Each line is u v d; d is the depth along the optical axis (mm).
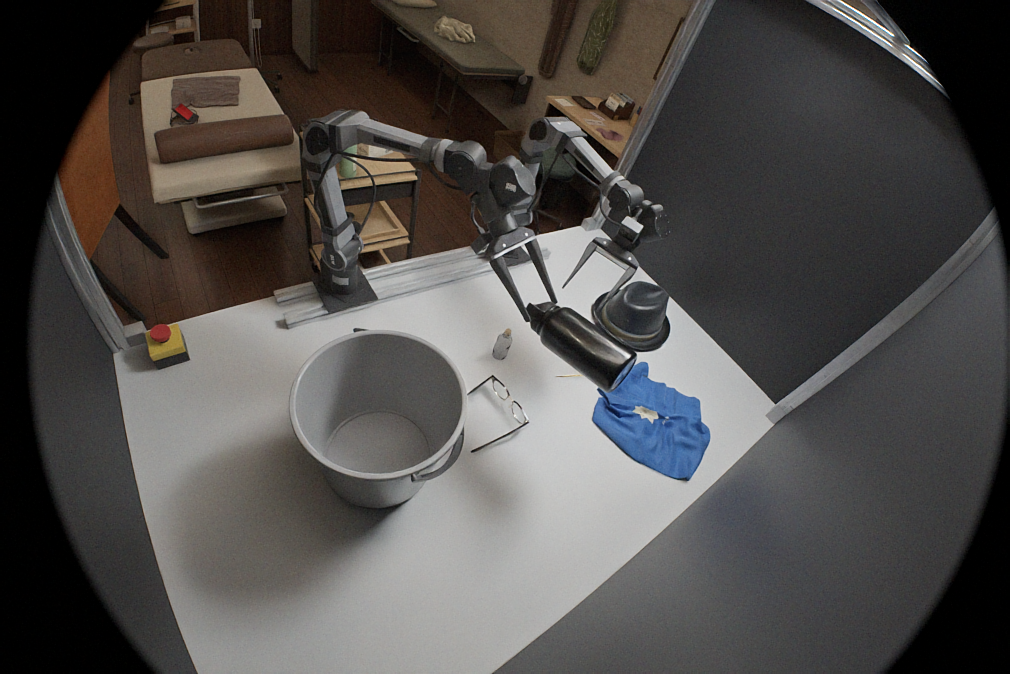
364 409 903
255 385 880
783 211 1110
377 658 648
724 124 1157
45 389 435
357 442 865
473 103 4176
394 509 809
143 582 533
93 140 1340
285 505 755
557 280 1378
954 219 797
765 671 193
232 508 723
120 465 644
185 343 878
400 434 902
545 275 831
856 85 869
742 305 1293
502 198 732
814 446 586
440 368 783
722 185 1223
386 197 1706
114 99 2796
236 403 844
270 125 1854
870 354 957
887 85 814
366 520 782
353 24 4061
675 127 1277
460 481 880
